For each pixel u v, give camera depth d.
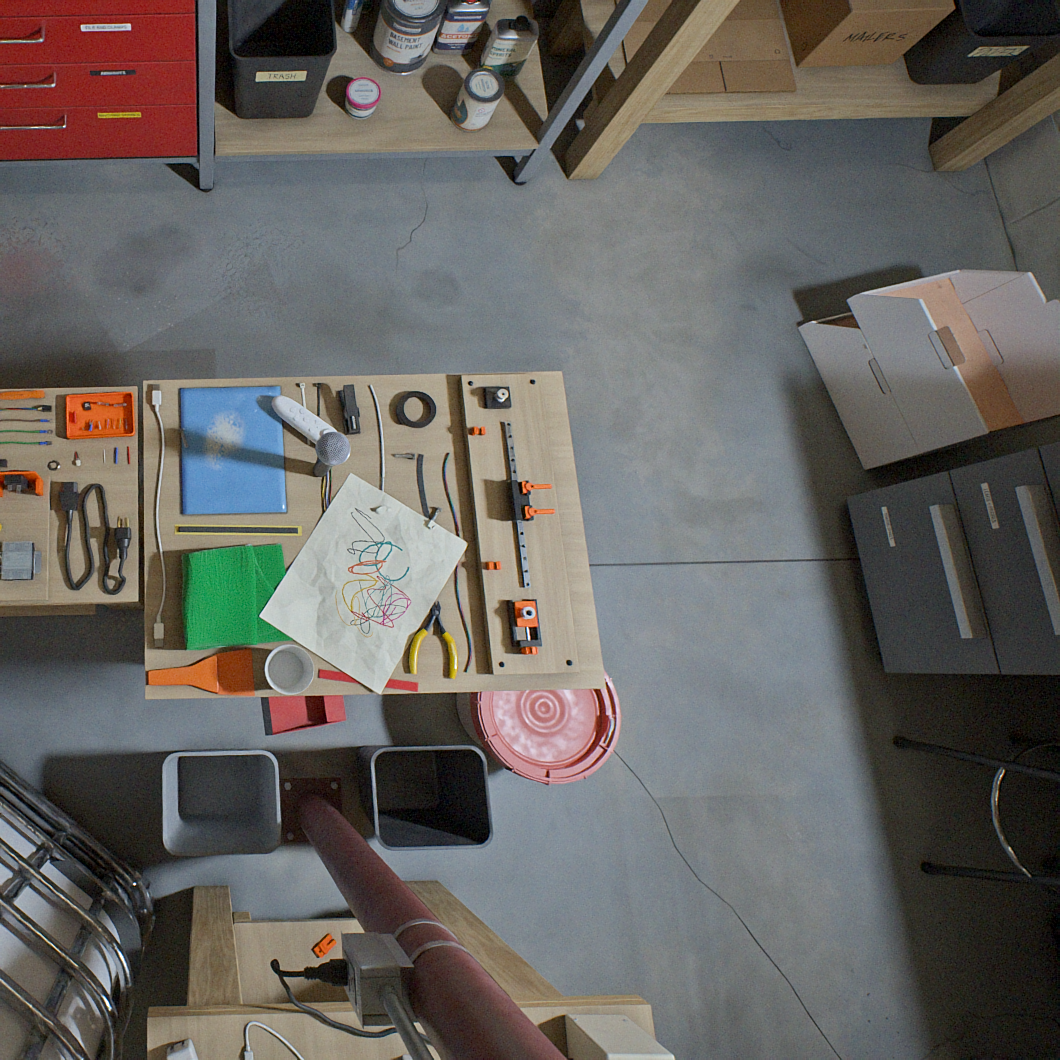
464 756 1.824
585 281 2.338
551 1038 1.101
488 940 1.524
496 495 1.267
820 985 1.897
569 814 1.989
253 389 1.326
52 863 1.658
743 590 2.121
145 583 1.253
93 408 1.320
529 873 1.957
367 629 1.234
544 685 1.214
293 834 1.972
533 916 1.934
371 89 2.206
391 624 1.236
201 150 2.221
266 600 1.238
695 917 1.933
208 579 1.222
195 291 2.333
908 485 1.923
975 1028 1.875
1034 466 1.632
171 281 2.341
